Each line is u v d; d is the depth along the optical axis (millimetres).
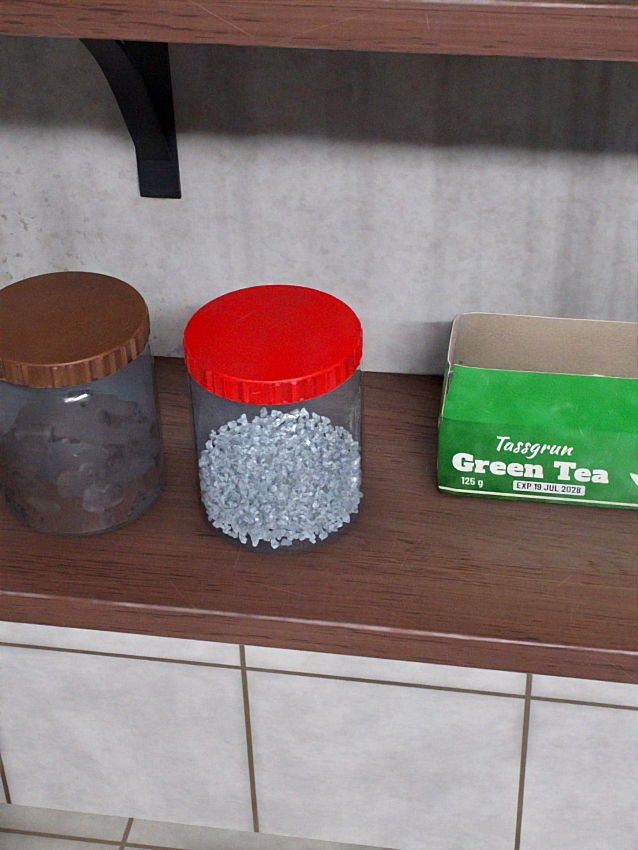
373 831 1187
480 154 847
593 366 854
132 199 901
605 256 872
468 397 806
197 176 884
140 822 1223
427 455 872
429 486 850
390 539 816
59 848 1205
